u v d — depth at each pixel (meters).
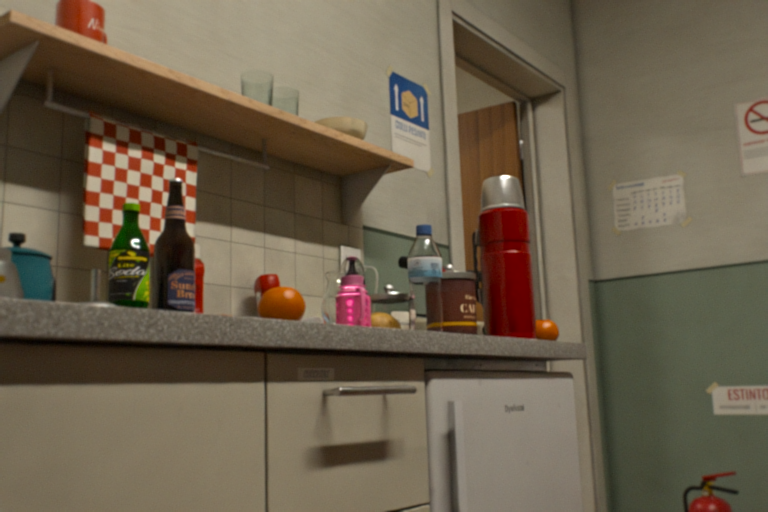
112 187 1.396
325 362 1.044
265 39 1.903
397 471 1.135
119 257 1.240
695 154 3.157
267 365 0.959
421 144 2.397
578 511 1.587
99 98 1.474
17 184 1.344
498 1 2.970
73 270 1.405
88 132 1.393
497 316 1.544
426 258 1.377
